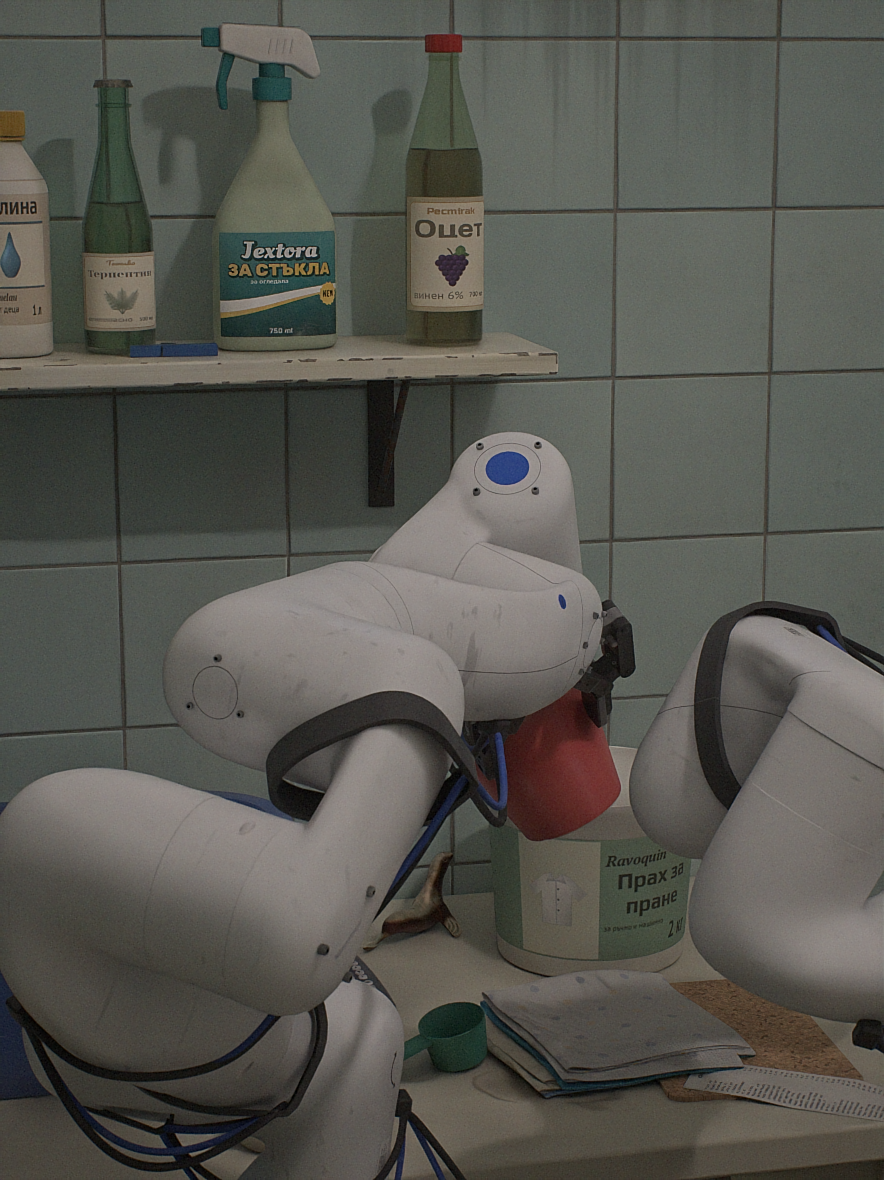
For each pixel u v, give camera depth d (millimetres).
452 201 2023
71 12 2038
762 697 1313
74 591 2139
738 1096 1811
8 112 1945
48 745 2162
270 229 2000
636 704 2282
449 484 1418
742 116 2189
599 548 2242
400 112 2118
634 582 2256
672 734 1331
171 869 1057
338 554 2188
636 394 2220
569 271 2182
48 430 2105
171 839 1064
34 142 2053
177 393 2124
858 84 2208
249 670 1121
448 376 2001
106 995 1115
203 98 2077
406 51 2109
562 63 2142
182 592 2161
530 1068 1836
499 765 1280
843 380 2263
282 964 1040
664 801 1328
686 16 2159
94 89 2055
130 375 1941
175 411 2126
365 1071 1319
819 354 2252
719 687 1311
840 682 1224
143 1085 1154
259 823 1072
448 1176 1695
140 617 2157
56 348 2048
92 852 1069
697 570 2268
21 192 1944
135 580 2149
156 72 2064
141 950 1070
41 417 2101
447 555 1375
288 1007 1059
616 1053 1850
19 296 1959
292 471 2161
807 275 2234
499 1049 1877
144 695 2172
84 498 2124
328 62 2095
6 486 2106
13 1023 1787
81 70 2050
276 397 2144
